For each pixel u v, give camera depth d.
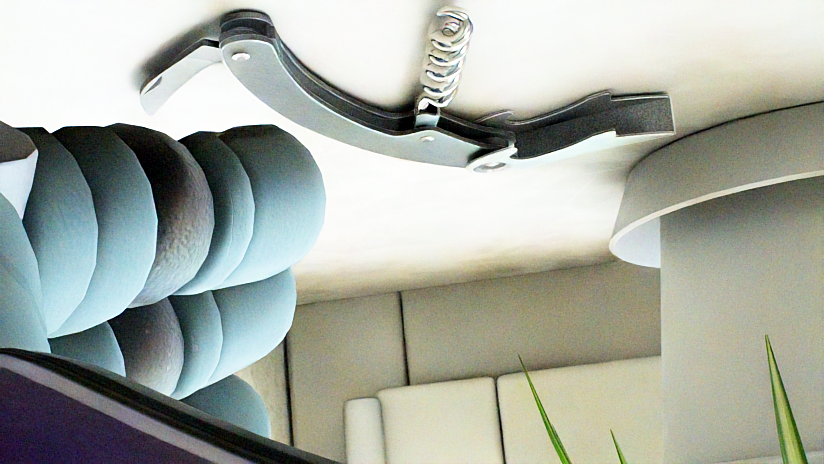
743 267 0.359
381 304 0.568
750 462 0.340
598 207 0.447
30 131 0.073
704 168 0.359
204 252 0.085
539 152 0.345
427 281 0.547
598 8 0.273
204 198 0.084
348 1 0.257
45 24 0.254
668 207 0.363
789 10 0.285
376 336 0.566
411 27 0.273
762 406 0.345
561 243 0.499
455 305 0.561
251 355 0.113
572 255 0.523
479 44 0.287
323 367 0.568
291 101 0.289
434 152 0.335
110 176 0.075
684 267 0.379
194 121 0.319
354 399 0.530
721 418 0.355
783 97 0.345
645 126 0.332
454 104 0.325
